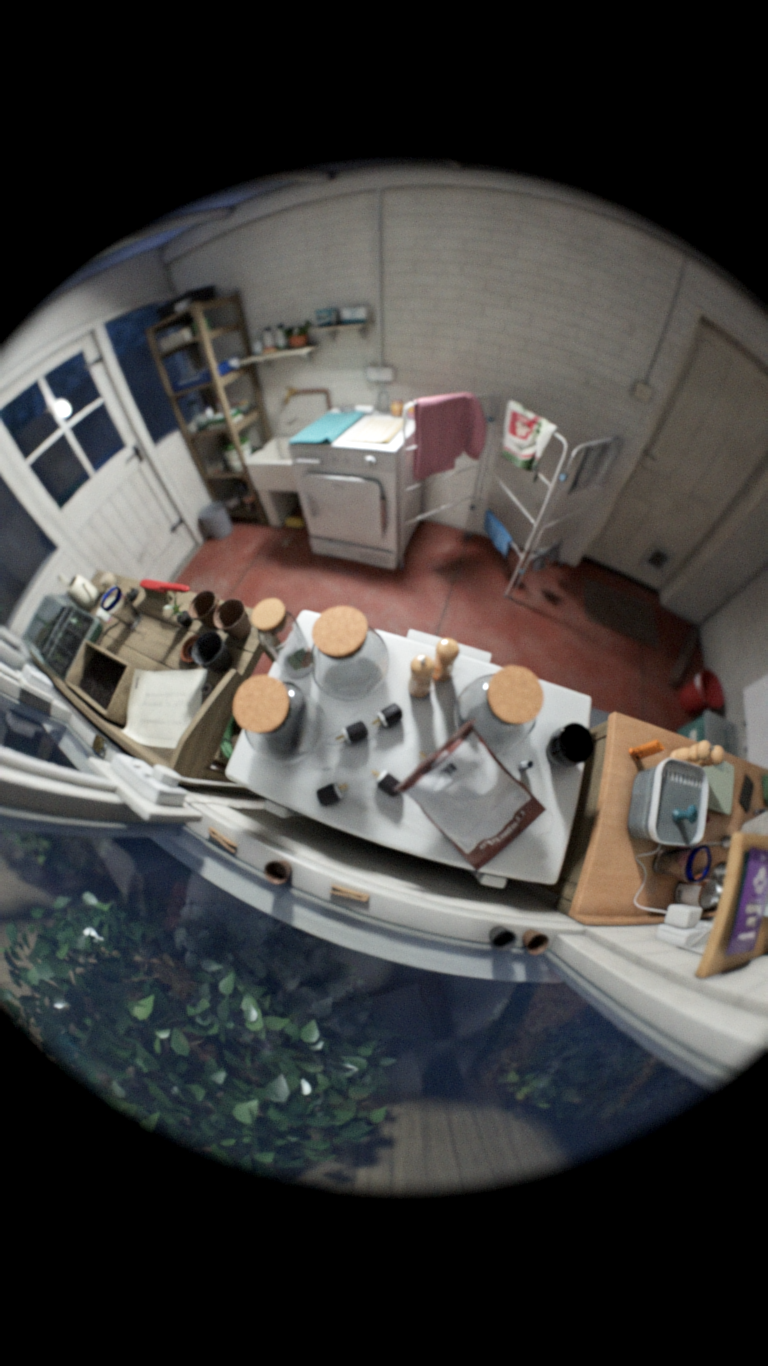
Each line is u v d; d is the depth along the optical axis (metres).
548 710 0.720
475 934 0.447
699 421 0.781
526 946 0.399
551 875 0.566
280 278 0.604
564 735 0.666
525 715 0.515
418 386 1.232
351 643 0.560
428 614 1.830
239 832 0.515
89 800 0.274
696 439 0.885
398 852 1.016
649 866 0.527
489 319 0.767
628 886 0.513
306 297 0.745
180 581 1.961
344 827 0.615
